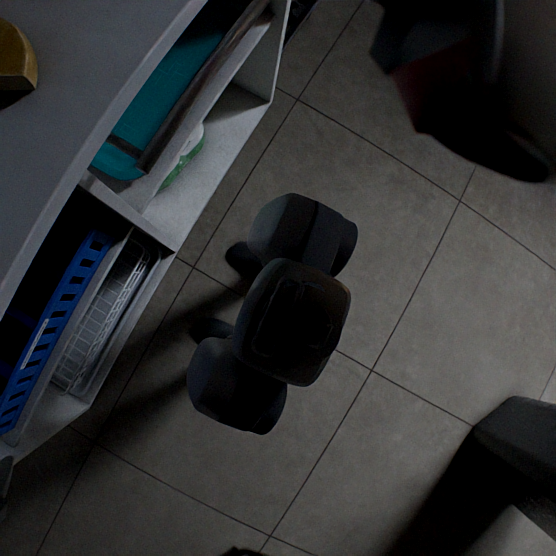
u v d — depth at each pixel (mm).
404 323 1276
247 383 515
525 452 975
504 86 128
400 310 1277
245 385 516
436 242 1298
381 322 1270
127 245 1118
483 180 1325
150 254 1122
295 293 435
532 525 1280
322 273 490
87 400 1090
